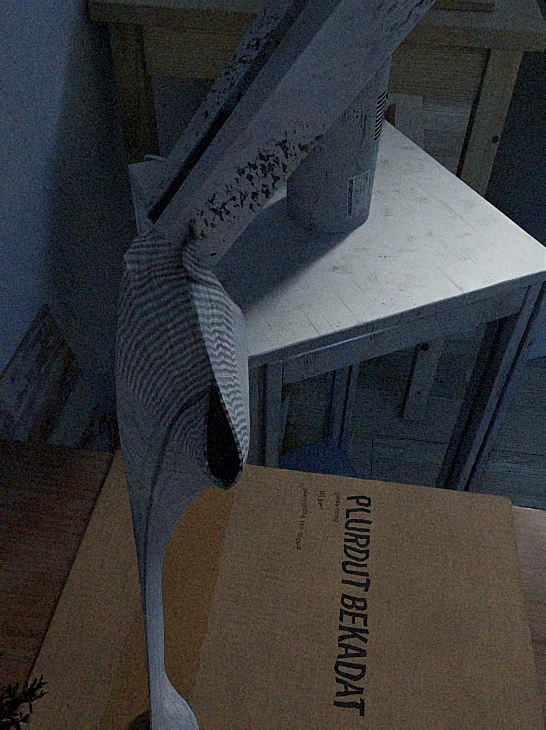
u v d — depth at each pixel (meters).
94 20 1.056
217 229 0.164
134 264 0.169
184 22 1.038
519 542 0.467
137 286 0.172
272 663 0.401
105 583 0.435
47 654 0.402
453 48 1.040
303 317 0.612
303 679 0.395
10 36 0.871
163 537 0.254
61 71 1.028
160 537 0.248
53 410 1.058
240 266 0.666
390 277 0.658
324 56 0.147
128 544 0.455
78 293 1.192
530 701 0.388
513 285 0.665
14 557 0.452
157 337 0.179
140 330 0.179
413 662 0.403
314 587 0.436
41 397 1.025
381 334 0.633
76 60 1.076
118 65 1.120
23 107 0.925
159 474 0.215
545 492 1.482
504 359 0.753
